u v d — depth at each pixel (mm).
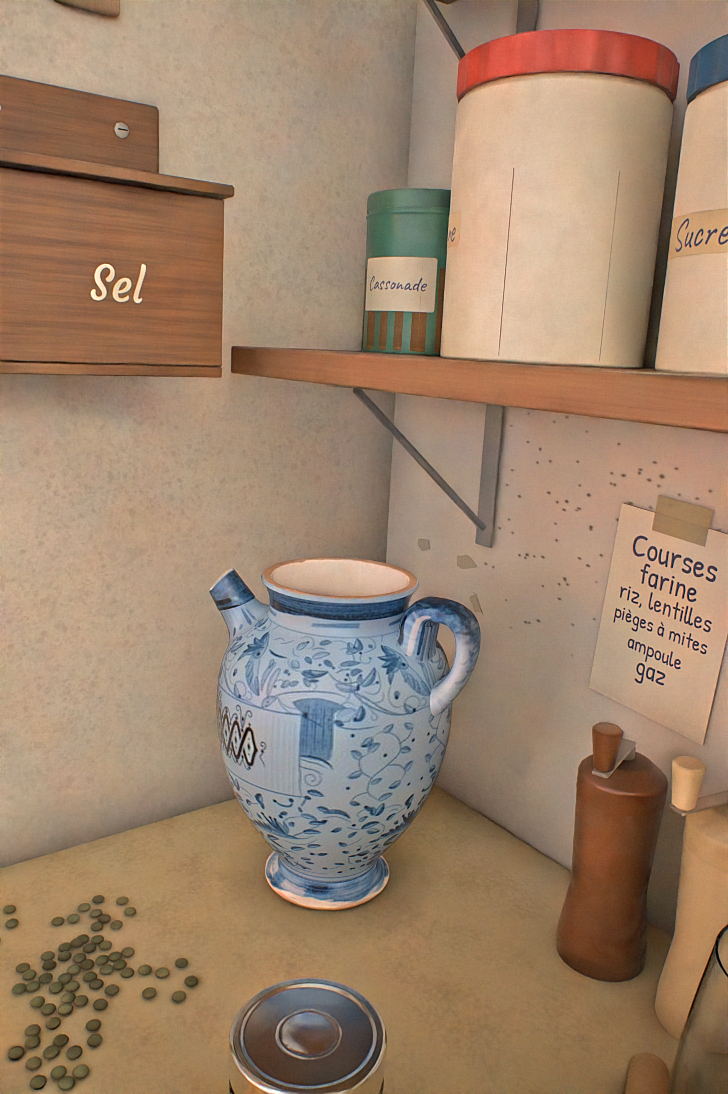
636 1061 466
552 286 475
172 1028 498
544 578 668
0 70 549
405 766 555
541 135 461
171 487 679
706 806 473
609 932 548
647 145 471
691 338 416
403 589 571
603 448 613
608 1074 481
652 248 496
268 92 658
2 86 545
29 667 642
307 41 668
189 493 690
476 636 561
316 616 555
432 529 768
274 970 548
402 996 532
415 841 699
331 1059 392
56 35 564
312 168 694
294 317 712
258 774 557
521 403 417
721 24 514
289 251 697
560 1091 469
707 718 565
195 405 677
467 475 726
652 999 539
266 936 579
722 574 546
